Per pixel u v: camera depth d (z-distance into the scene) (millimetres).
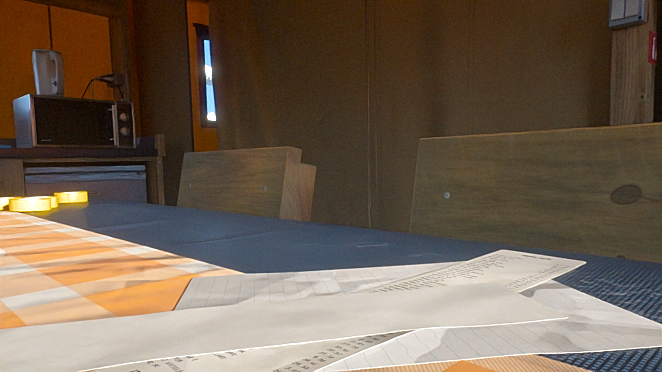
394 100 1559
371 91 1624
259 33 2147
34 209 774
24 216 698
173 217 637
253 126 2118
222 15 2217
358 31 1650
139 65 2961
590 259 311
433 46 1440
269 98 2107
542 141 495
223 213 649
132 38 3028
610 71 1105
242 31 2179
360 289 259
